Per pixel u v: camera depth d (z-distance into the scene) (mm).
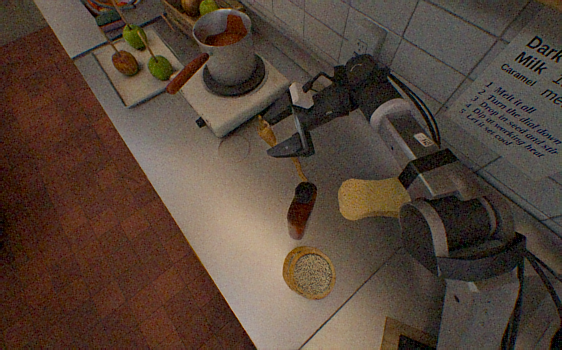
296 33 778
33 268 1449
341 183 638
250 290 538
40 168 1742
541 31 344
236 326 1285
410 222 278
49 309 1352
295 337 498
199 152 695
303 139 449
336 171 654
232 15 634
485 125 483
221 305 1329
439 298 518
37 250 1494
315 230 589
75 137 1847
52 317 1335
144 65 849
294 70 818
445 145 590
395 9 488
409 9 467
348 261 556
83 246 1494
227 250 577
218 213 616
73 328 1309
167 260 1440
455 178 265
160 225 1532
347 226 590
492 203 256
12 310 1357
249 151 690
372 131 704
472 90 463
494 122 466
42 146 1823
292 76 807
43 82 2110
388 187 579
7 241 1525
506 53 389
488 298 234
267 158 679
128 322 1311
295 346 492
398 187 580
